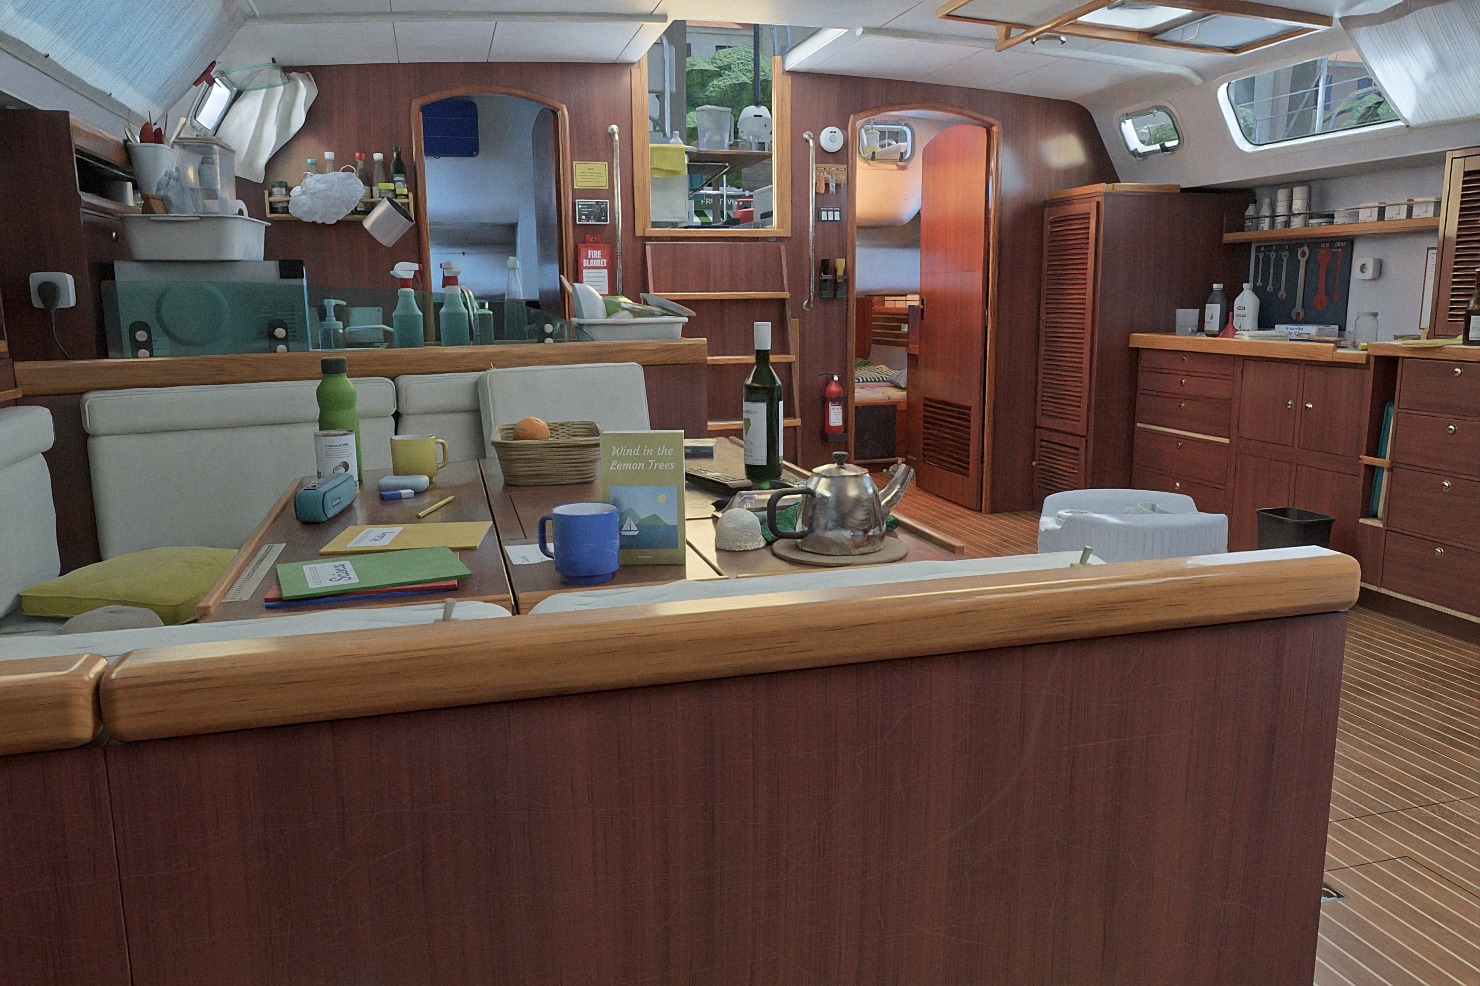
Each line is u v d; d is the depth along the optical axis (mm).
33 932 537
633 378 3061
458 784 583
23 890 532
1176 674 702
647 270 4557
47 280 2494
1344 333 4401
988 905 692
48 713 514
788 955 658
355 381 2752
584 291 3323
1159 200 4703
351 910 579
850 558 1433
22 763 522
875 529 1457
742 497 1617
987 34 3950
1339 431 3735
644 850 620
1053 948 712
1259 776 735
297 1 3255
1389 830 2158
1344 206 4365
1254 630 713
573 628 585
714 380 4616
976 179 5091
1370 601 3637
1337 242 4389
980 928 693
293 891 569
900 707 650
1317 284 4501
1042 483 5223
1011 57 4283
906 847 668
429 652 561
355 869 576
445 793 582
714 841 631
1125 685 692
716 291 4689
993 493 5255
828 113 4716
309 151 4183
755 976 654
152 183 2986
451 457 2911
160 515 2549
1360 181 4284
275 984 574
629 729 605
